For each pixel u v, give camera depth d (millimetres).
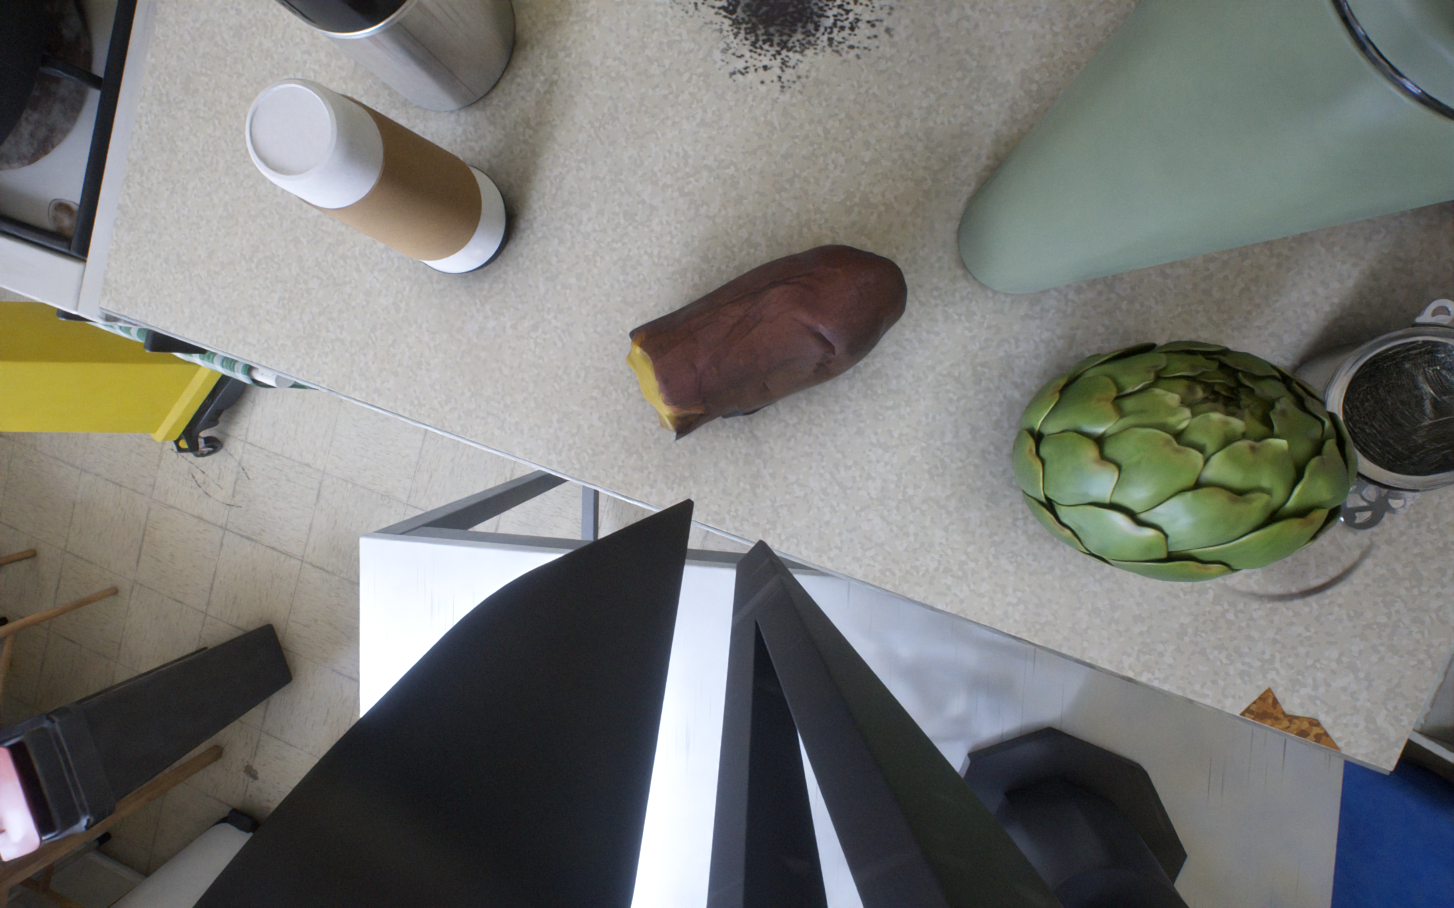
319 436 1350
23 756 924
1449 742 884
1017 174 169
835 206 247
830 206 247
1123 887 338
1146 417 150
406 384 286
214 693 1211
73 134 337
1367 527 198
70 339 1040
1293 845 395
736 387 211
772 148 250
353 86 283
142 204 307
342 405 1335
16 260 336
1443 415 201
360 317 288
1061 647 240
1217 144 96
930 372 243
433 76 245
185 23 297
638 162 260
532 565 482
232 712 1232
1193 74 94
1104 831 364
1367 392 209
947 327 241
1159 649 233
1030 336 236
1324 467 132
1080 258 162
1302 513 137
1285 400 138
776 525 258
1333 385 198
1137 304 229
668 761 470
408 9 209
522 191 270
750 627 85
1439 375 207
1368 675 221
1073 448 166
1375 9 67
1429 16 64
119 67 318
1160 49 101
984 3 233
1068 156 137
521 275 273
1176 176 109
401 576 504
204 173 300
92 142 321
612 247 264
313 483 1359
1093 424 162
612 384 267
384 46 221
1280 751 394
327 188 174
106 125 321
